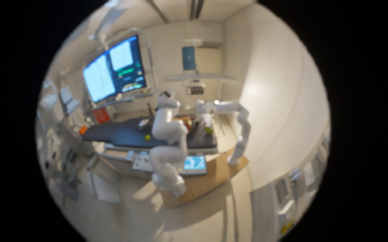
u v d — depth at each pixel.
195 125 1.153
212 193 1.213
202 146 0.913
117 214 0.861
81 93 2.073
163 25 1.343
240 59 1.262
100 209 0.810
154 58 2.107
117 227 0.634
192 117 1.251
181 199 0.671
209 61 2.127
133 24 0.895
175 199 0.673
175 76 0.938
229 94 2.215
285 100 0.538
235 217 0.806
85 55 0.936
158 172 0.359
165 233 0.732
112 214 0.826
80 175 1.280
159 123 0.388
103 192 0.795
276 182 0.427
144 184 1.400
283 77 0.463
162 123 0.387
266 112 0.930
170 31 1.510
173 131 0.371
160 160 0.376
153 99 3.100
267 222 0.225
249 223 0.621
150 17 0.818
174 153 0.376
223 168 0.854
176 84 2.708
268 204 0.357
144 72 0.952
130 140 1.050
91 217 0.523
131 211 0.977
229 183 1.286
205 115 1.299
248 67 1.110
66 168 0.792
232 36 1.130
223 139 2.036
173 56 2.083
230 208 0.953
